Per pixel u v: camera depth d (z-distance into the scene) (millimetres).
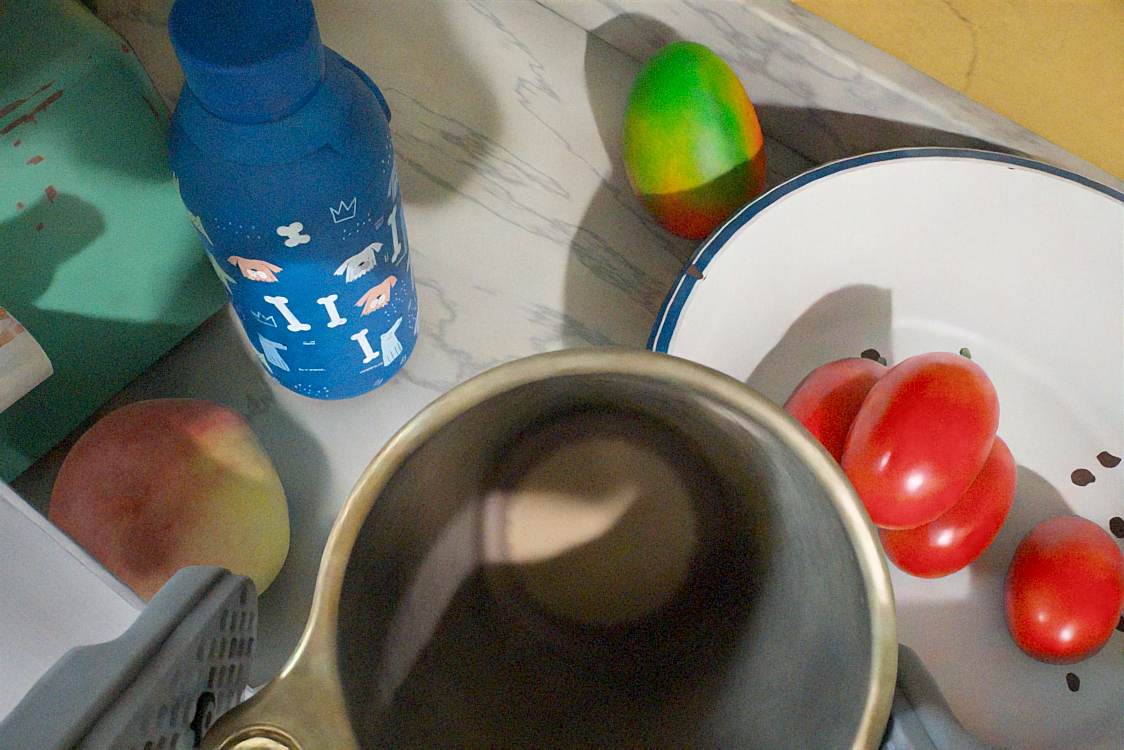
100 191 340
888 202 416
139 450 338
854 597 139
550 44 537
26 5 309
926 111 442
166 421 345
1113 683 390
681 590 197
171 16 280
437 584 181
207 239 331
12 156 303
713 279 379
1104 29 387
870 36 456
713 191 430
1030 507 422
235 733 128
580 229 483
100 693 111
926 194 416
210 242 331
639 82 437
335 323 367
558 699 186
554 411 194
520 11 547
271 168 302
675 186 433
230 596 140
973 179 411
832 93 467
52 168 318
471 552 195
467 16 543
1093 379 437
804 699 152
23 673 262
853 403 390
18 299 340
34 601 268
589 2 524
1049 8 394
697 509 196
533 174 496
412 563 170
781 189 393
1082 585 367
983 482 382
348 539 128
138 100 329
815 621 157
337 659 130
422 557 175
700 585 197
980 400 357
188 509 335
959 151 407
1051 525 390
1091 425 441
